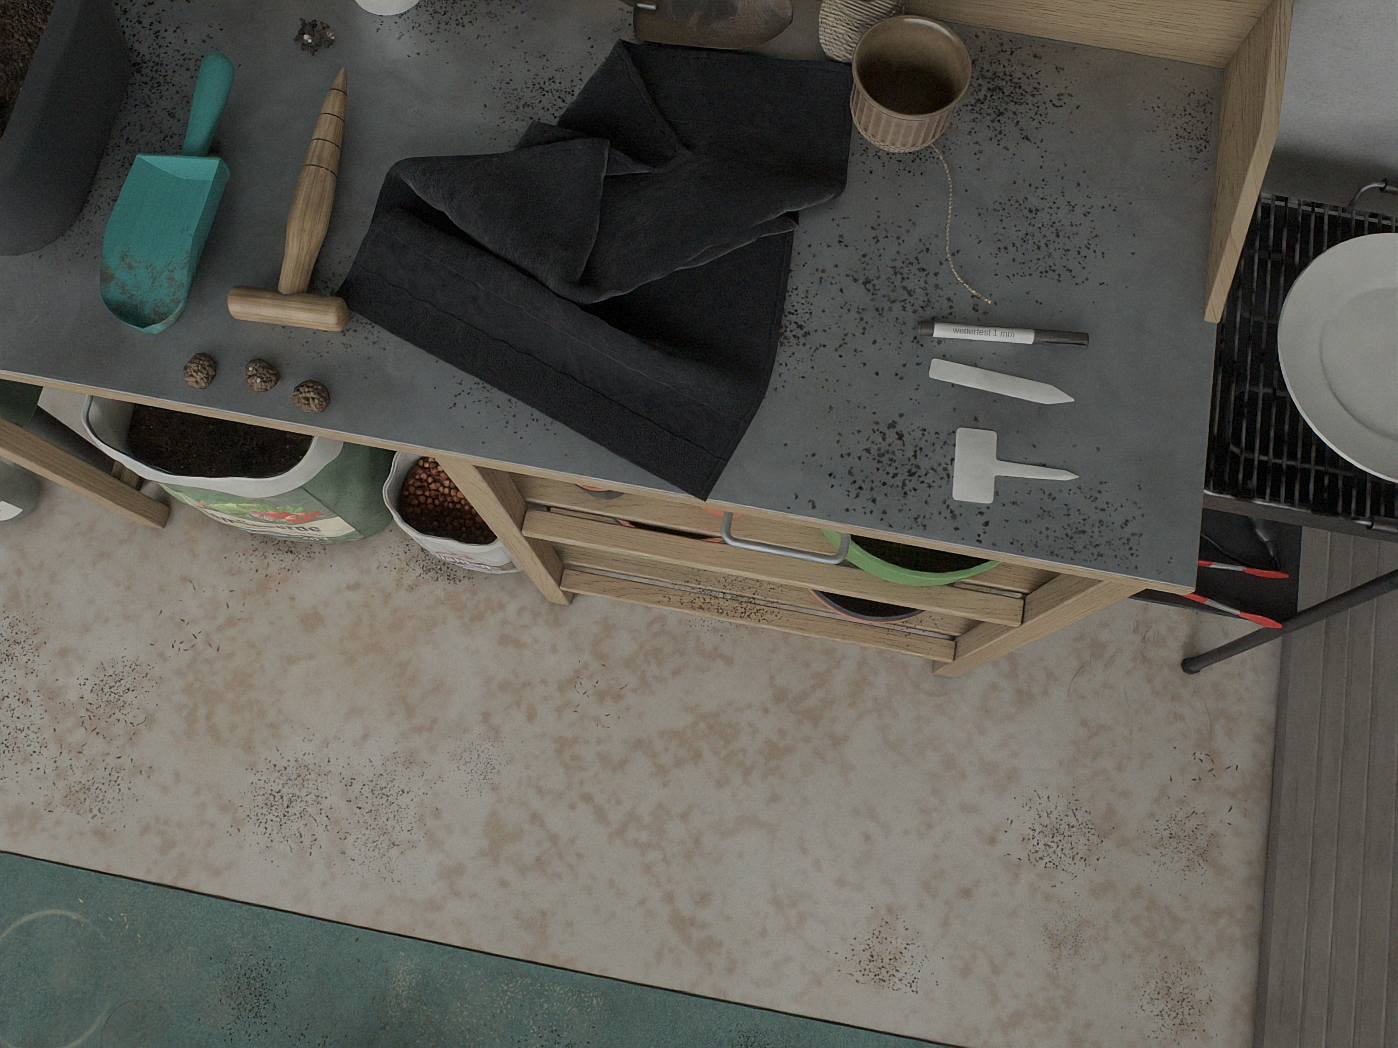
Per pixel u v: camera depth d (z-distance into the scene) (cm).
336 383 89.5
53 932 160.0
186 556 173.8
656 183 91.8
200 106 90.9
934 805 165.1
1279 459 98.4
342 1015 157.5
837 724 167.9
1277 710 168.5
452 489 160.7
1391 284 99.3
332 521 160.0
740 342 89.9
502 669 169.7
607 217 90.9
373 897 161.7
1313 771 153.2
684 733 167.5
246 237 92.6
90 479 152.8
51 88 80.9
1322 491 103.6
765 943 160.4
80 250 92.3
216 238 92.5
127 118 95.3
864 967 159.6
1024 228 92.9
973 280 91.8
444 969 159.0
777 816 164.6
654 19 97.2
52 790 165.2
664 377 88.1
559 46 97.0
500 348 89.7
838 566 122.4
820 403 89.2
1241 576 142.1
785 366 89.9
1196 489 87.5
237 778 165.7
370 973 158.9
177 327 90.6
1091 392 89.4
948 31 87.6
